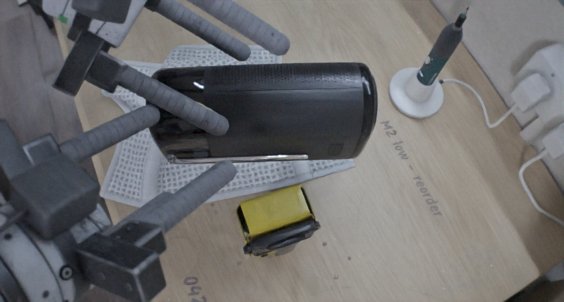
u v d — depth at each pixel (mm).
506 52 591
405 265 538
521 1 524
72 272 210
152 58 635
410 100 612
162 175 559
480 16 610
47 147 246
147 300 201
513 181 586
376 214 561
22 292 188
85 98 606
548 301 549
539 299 586
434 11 691
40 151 242
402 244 548
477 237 554
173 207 257
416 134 606
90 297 1344
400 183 578
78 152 262
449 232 555
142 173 550
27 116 1572
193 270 526
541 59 486
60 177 207
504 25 572
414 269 536
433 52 526
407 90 608
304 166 578
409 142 601
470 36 651
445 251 546
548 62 478
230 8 288
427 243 549
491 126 596
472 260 543
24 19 1743
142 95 314
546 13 493
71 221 209
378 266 536
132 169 562
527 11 521
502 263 542
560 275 652
